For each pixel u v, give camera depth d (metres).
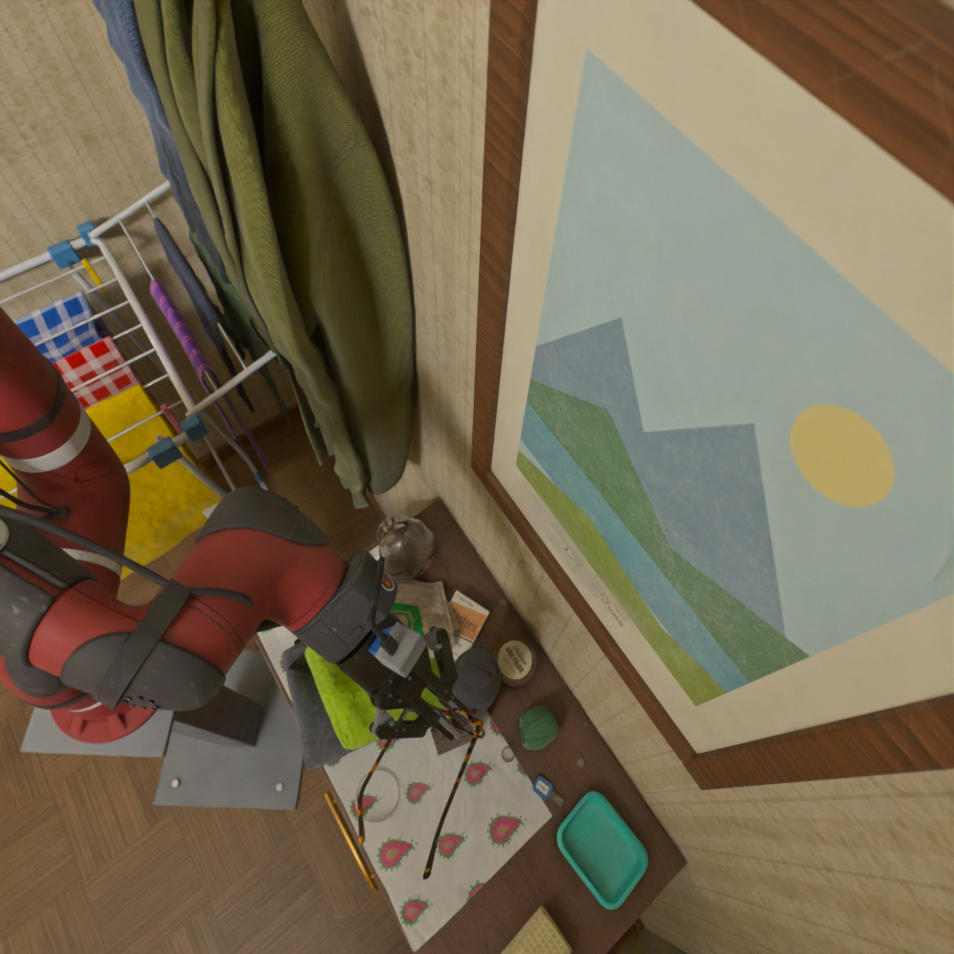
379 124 0.591
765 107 0.249
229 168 0.505
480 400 0.659
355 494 0.992
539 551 0.736
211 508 1.440
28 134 1.077
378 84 0.553
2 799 1.568
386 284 0.718
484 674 0.782
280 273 0.563
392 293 0.728
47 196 1.163
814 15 0.208
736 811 0.662
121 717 1.011
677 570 0.494
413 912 0.862
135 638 0.447
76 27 1.016
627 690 0.774
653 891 0.895
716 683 0.531
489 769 0.948
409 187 0.602
